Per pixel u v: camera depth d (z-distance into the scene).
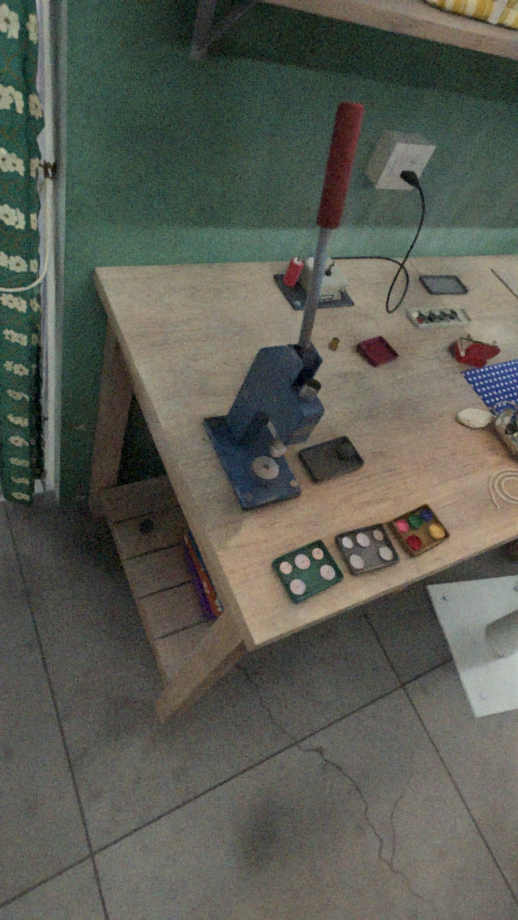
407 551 0.808
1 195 0.810
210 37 0.700
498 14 0.669
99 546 1.568
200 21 0.708
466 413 1.022
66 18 0.657
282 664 1.536
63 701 1.321
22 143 0.742
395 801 1.423
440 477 0.922
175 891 1.185
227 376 0.903
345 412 0.940
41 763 1.239
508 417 1.000
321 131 0.925
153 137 0.812
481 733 1.600
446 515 0.878
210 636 0.895
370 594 0.752
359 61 0.851
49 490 1.620
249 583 0.706
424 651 1.695
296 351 0.639
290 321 1.035
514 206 1.329
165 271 1.006
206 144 0.857
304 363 0.638
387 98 0.927
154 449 1.561
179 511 1.506
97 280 0.952
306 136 0.921
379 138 0.988
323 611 0.716
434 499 0.889
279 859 1.274
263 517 0.770
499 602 1.874
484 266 1.406
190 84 0.772
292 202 1.026
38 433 1.399
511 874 1.411
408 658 1.665
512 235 1.429
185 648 1.303
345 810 1.375
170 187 0.892
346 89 0.880
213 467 0.792
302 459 0.842
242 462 0.795
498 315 1.287
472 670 1.693
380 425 0.949
